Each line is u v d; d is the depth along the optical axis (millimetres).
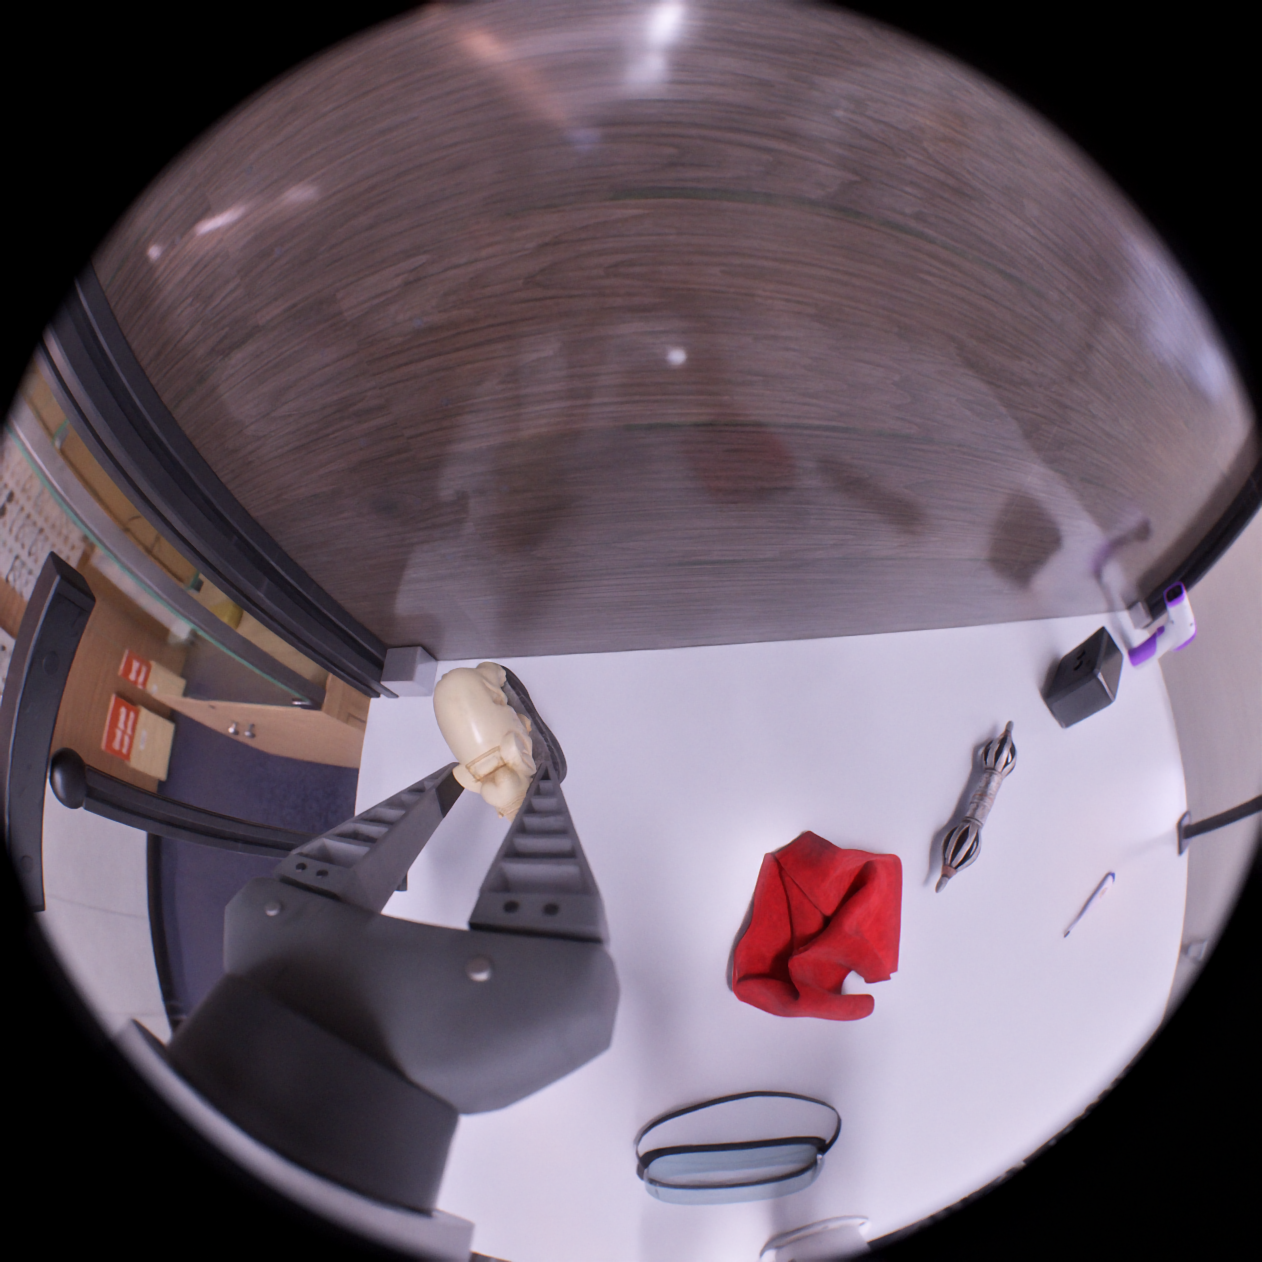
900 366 123
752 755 305
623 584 271
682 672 344
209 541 142
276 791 1020
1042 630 319
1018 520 194
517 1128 146
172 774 1040
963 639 329
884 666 327
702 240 90
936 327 101
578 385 144
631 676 346
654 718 327
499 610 294
